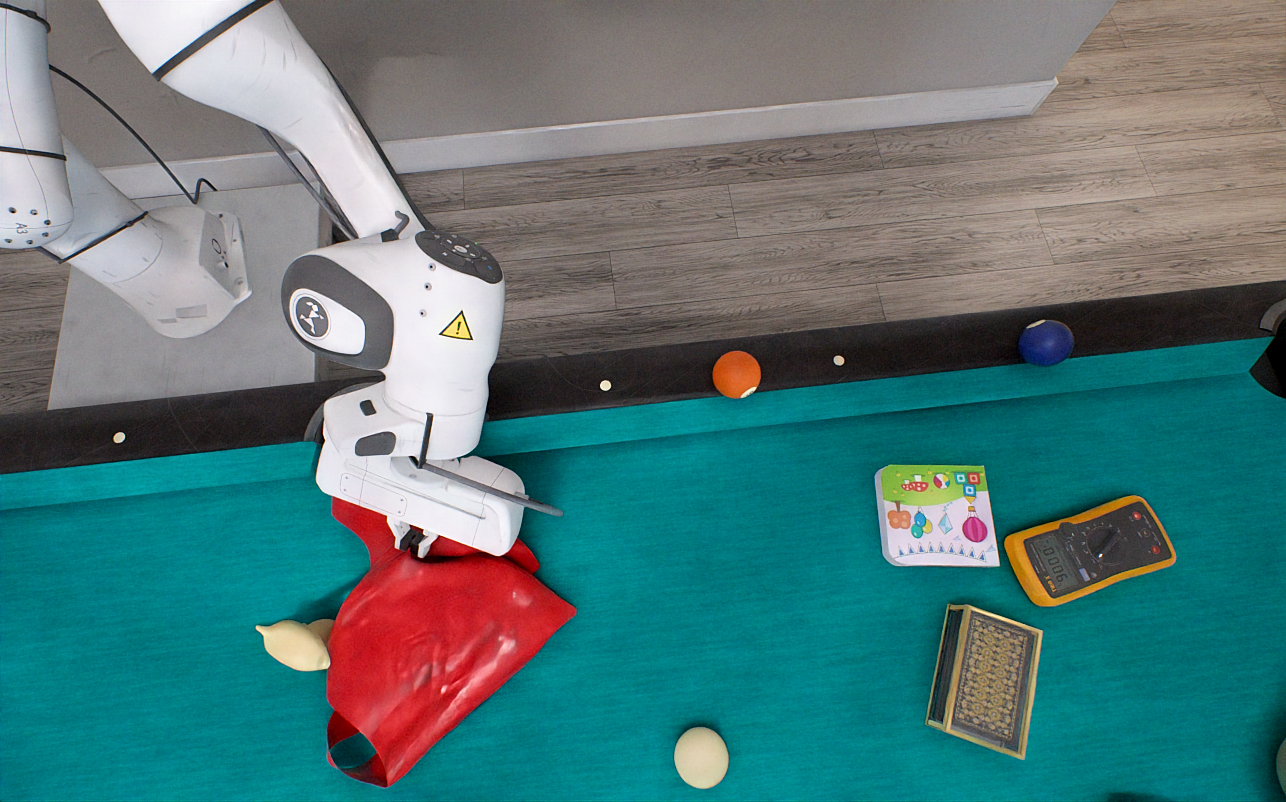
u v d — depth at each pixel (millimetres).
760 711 685
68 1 1239
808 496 757
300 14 1319
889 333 781
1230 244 1724
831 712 685
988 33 1571
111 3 419
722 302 1668
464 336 480
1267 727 681
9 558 733
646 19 1424
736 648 704
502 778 665
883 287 1682
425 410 506
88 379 922
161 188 1736
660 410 747
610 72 1552
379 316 473
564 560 733
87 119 1508
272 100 491
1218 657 702
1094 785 664
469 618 667
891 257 1710
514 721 681
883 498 736
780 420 745
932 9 1485
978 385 757
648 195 1769
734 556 735
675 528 745
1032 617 715
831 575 729
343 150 545
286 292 486
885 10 1473
